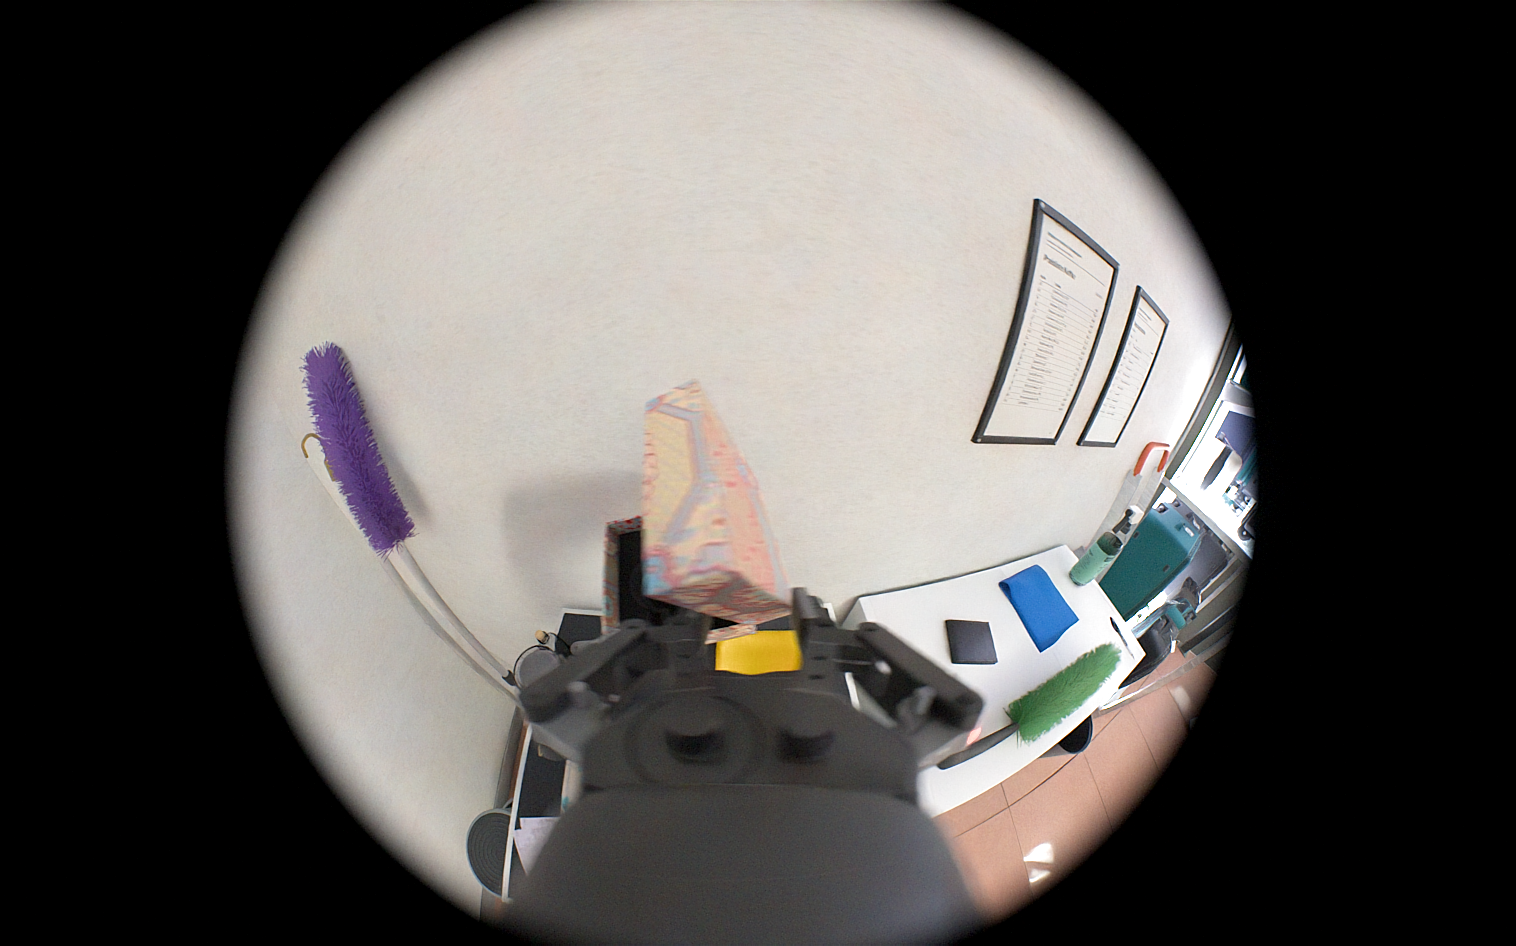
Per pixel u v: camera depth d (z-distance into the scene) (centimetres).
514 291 19.2
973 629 42.5
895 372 27.0
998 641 40.3
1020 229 16.2
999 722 28.2
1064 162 9.5
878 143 13.5
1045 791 42.2
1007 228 16.5
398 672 38.9
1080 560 44.6
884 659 8.1
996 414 29.9
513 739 73.3
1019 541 52.1
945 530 44.6
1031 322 22.1
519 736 77.4
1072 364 24.8
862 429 31.1
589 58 7.2
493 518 36.1
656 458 12.5
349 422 18.1
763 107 12.1
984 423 30.2
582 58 7.0
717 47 8.1
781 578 15.8
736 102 11.7
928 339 24.8
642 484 33.9
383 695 31.1
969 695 5.2
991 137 10.7
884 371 27.0
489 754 58.6
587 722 5.8
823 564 46.7
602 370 25.2
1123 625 31.7
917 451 33.5
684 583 8.6
